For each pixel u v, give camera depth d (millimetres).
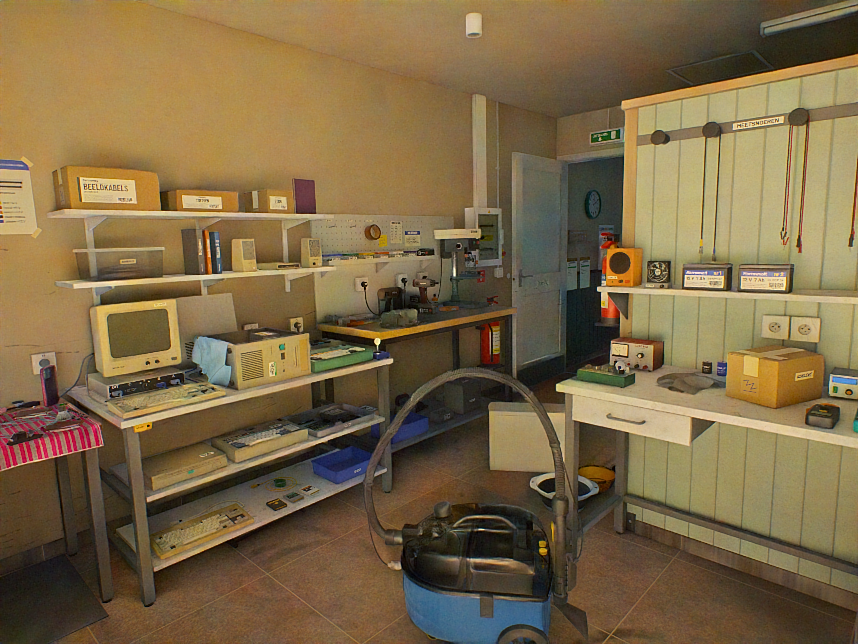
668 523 2371
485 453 3447
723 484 2195
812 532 2002
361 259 3340
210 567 2299
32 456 1820
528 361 4902
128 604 2074
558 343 5304
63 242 2355
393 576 2205
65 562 2355
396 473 3184
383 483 2936
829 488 1950
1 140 2175
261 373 2356
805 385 1732
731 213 2060
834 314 1879
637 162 2277
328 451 3443
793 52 3435
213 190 2815
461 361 4404
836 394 1769
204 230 2552
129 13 2469
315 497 2584
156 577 2239
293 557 2357
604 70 3707
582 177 5596
